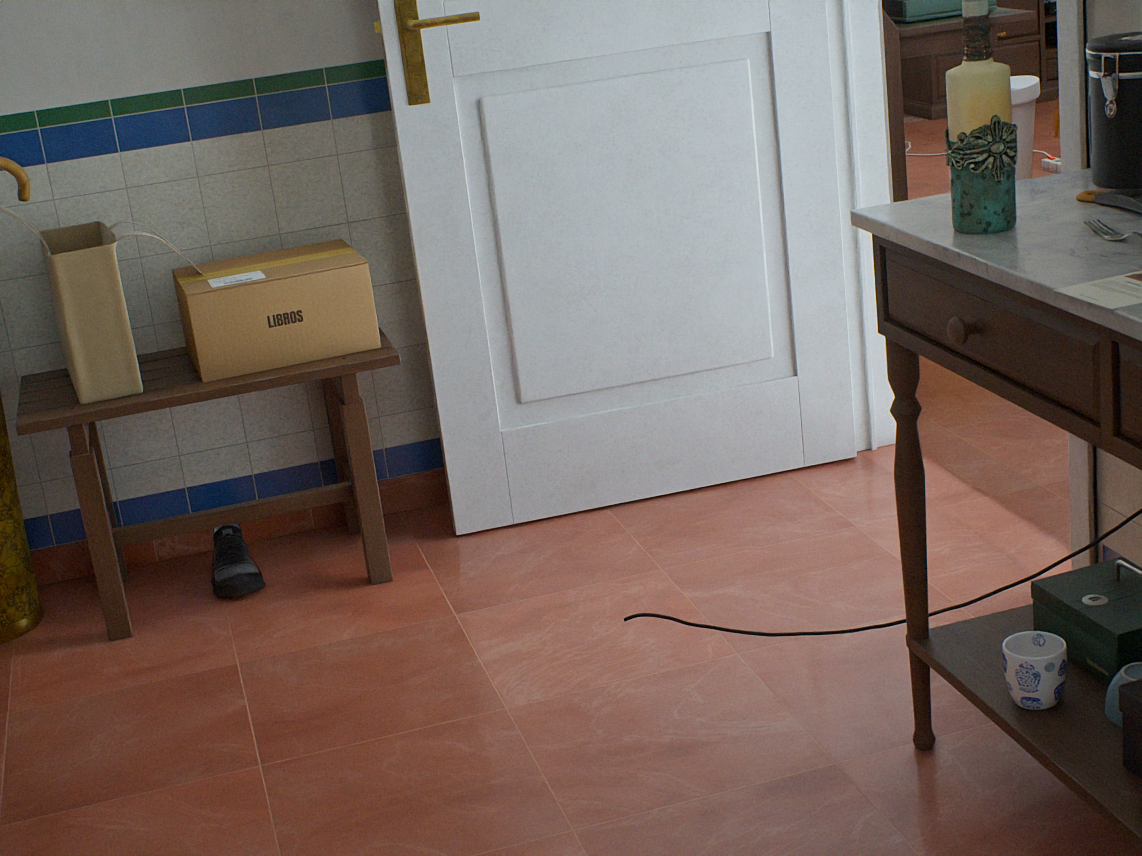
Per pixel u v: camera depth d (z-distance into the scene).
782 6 3.332
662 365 3.488
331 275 3.169
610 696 2.757
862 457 3.661
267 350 3.168
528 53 3.241
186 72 3.317
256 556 3.521
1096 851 2.196
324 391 3.481
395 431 3.632
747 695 2.707
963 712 2.576
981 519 3.267
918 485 2.348
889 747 2.504
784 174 3.431
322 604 3.246
